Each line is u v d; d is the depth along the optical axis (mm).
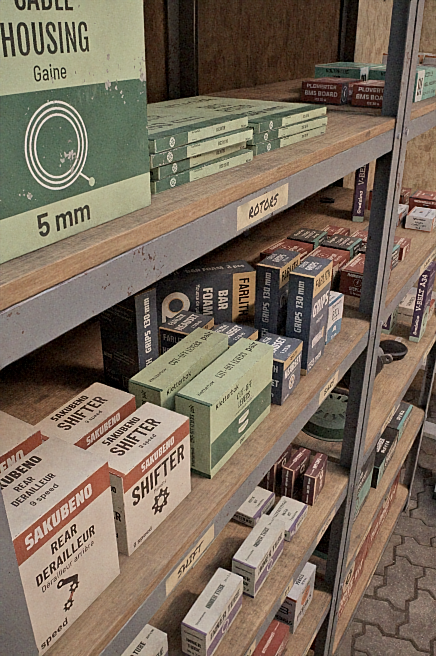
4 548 402
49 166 397
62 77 387
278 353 884
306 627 1412
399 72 979
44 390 929
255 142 686
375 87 1069
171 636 973
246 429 816
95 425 667
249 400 801
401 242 1453
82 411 690
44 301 386
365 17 2012
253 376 794
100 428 674
